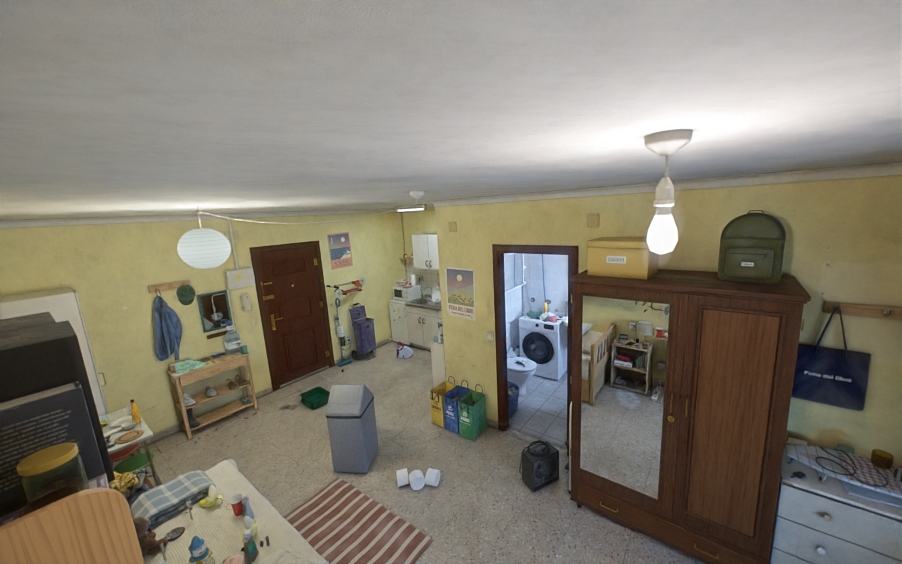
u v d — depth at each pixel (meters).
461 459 3.476
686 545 2.323
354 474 3.349
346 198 2.534
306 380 5.371
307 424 4.211
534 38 0.298
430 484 3.120
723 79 0.425
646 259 2.271
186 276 4.160
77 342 0.931
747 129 0.747
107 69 0.313
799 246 2.161
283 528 2.115
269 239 4.886
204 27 0.255
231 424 4.296
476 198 3.523
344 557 2.528
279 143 0.645
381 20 0.258
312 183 1.376
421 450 3.639
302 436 3.982
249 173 1.010
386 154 0.818
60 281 3.371
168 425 4.126
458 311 3.991
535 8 0.253
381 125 0.555
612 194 2.762
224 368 4.262
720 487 2.137
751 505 2.054
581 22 0.276
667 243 0.764
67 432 0.883
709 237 2.432
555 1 0.246
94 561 0.682
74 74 0.320
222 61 0.309
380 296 6.556
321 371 5.661
